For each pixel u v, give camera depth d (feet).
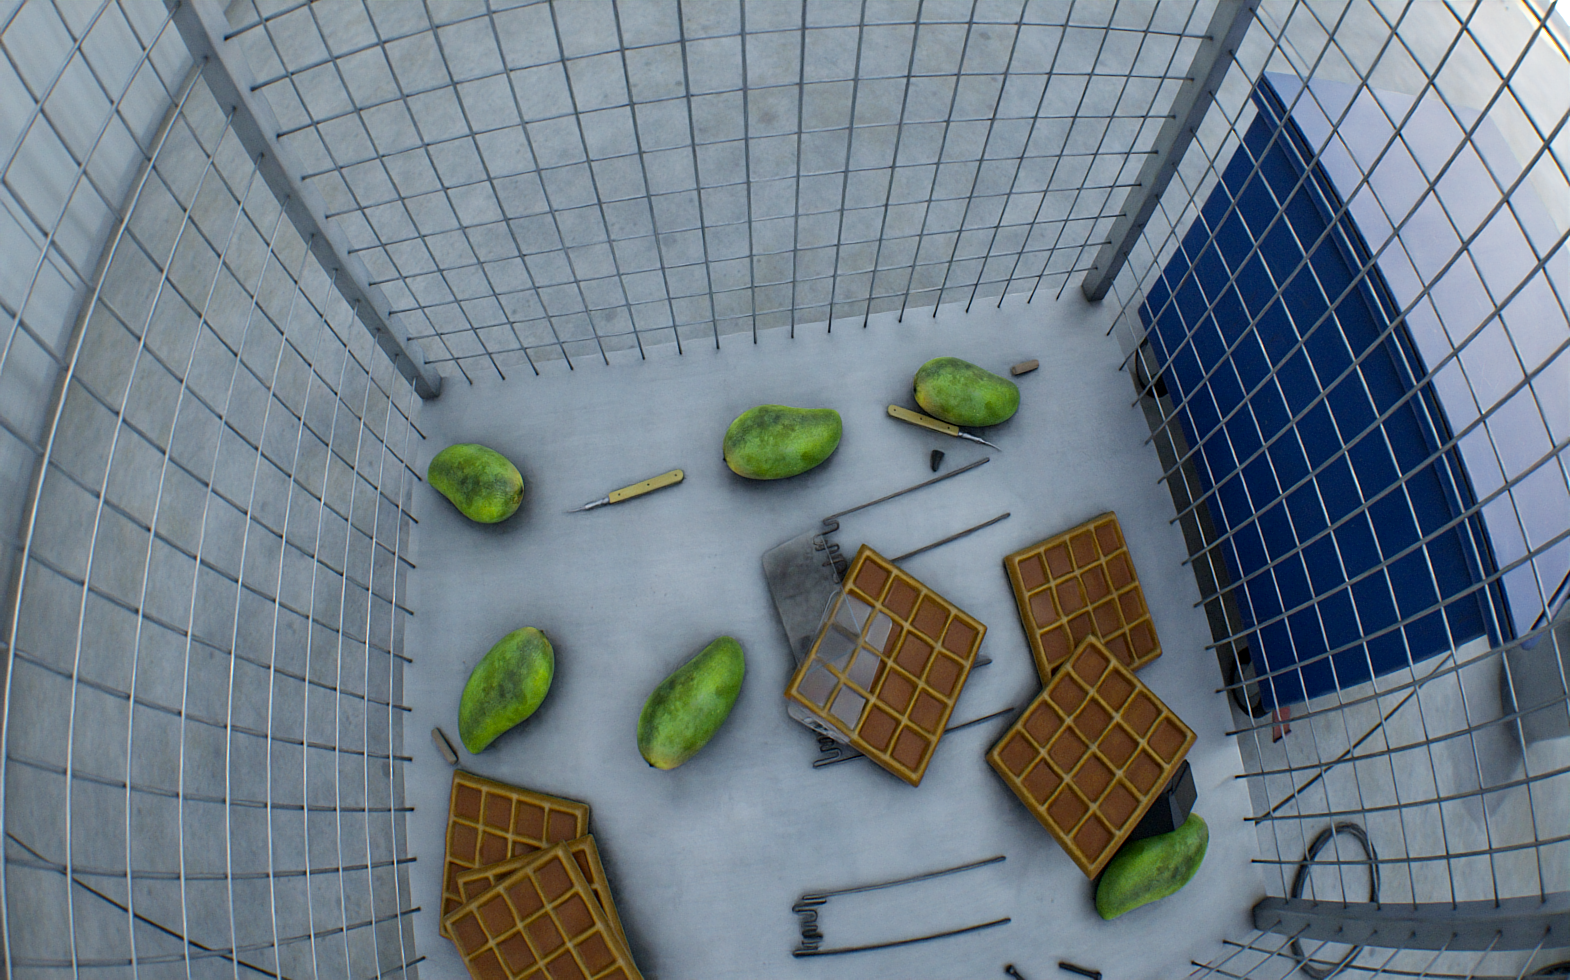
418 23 4.766
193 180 3.878
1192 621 2.132
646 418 2.465
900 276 3.625
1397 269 1.525
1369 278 1.574
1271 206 2.059
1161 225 3.958
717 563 2.214
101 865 1.433
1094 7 5.223
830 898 1.687
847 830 1.799
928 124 4.248
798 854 1.755
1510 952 1.353
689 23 4.695
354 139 4.059
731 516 2.300
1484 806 0.759
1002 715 1.987
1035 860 1.740
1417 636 1.358
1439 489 1.318
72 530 2.334
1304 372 1.955
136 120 3.908
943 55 4.641
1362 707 2.409
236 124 1.246
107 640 2.093
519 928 1.435
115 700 1.946
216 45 1.075
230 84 1.157
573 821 1.719
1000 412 2.407
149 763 1.857
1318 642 1.842
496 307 3.404
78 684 1.892
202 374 3.036
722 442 2.435
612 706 1.948
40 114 2.554
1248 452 2.301
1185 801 1.601
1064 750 1.802
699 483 2.353
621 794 1.809
